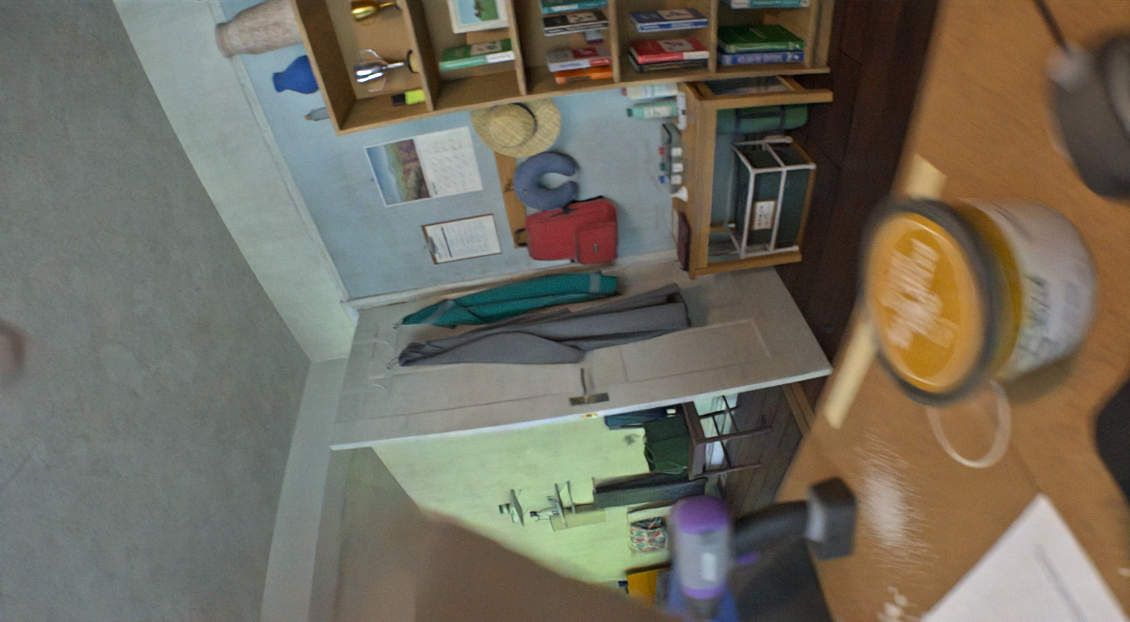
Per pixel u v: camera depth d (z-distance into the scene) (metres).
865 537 0.512
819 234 2.019
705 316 2.332
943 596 0.369
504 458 3.744
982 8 0.253
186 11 1.497
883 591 0.473
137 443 1.424
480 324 2.360
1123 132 0.141
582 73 1.662
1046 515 0.258
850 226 1.768
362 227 2.271
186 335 1.785
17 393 0.996
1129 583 0.191
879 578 0.482
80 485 1.150
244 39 1.386
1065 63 0.158
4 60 0.971
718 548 0.525
